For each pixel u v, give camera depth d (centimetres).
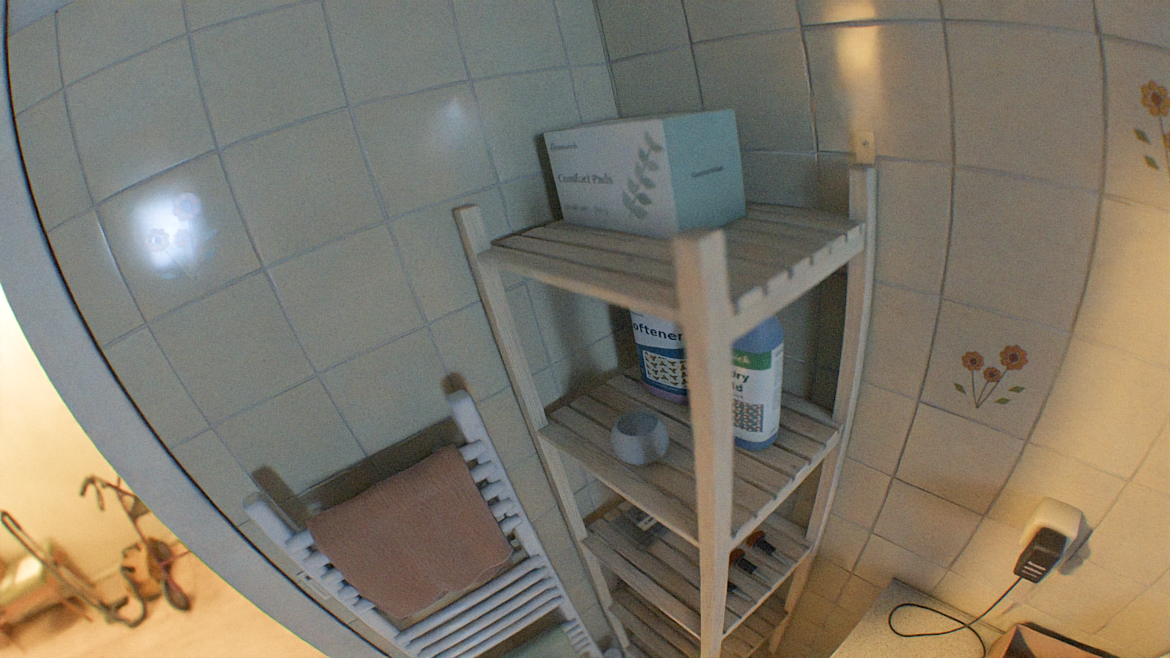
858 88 37.4
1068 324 29.9
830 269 40.0
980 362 40.0
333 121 43.9
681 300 30.6
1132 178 19.1
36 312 27.9
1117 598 26.4
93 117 26.8
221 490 47.3
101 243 32.0
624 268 41.1
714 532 42.0
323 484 56.2
